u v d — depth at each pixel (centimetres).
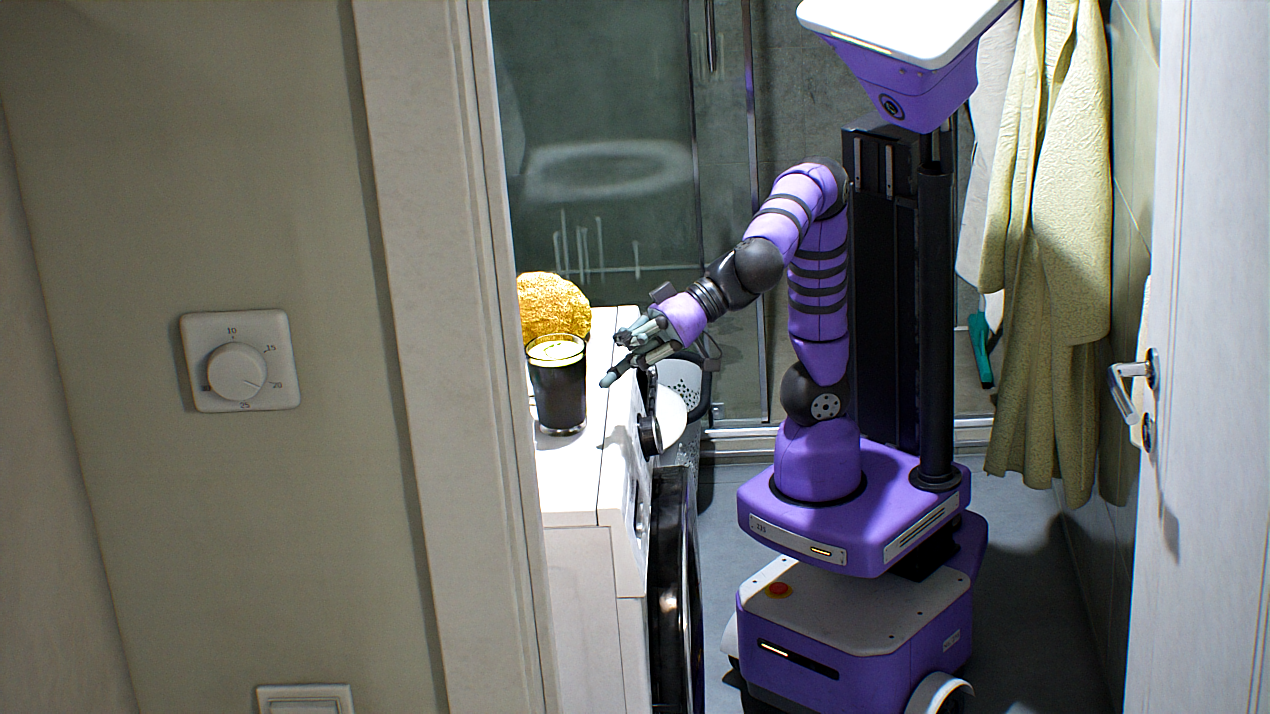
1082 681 358.8
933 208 303.8
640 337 265.2
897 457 335.8
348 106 145.2
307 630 167.1
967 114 456.6
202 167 147.8
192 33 142.9
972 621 350.6
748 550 406.0
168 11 142.2
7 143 146.3
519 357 159.8
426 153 145.2
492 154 151.7
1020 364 350.8
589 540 262.1
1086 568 378.5
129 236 150.6
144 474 160.5
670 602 281.0
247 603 166.1
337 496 160.8
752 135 410.2
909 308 324.8
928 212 304.4
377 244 150.3
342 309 153.0
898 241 320.8
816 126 504.9
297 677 169.5
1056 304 339.6
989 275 350.5
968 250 401.2
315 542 163.0
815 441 319.9
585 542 262.3
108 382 156.6
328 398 156.6
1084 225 331.5
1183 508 231.3
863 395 339.3
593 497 262.3
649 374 310.4
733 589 393.7
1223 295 206.6
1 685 140.2
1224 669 212.7
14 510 144.8
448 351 152.7
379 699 170.3
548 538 262.2
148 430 158.5
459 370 153.4
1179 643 236.1
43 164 148.0
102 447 159.4
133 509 162.1
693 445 402.3
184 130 146.5
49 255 151.5
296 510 161.6
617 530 261.3
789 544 322.9
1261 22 184.3
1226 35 198.4
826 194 291.8
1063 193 331.8
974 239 399.2
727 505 422.1
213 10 142.0
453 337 152.1
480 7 146.3
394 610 165.9
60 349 155.4
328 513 161.6
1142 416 267.8
